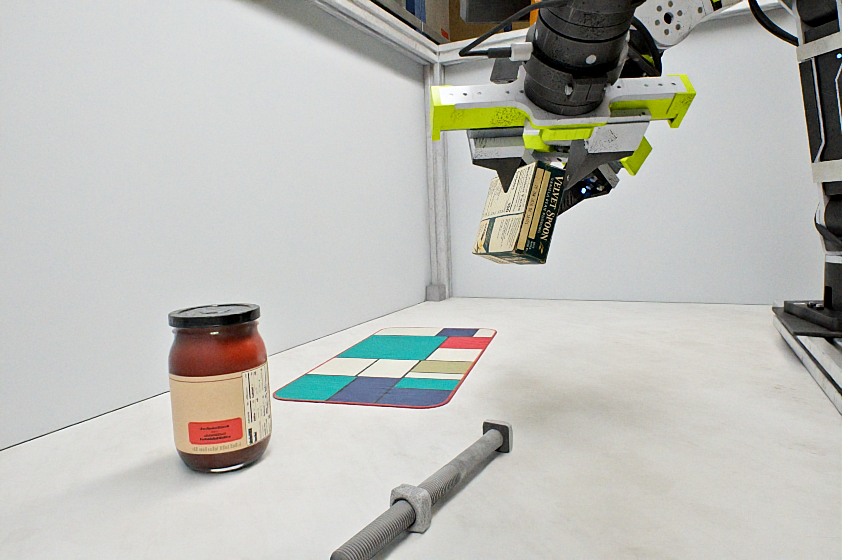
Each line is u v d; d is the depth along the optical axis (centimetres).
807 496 37.4
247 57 79.8
